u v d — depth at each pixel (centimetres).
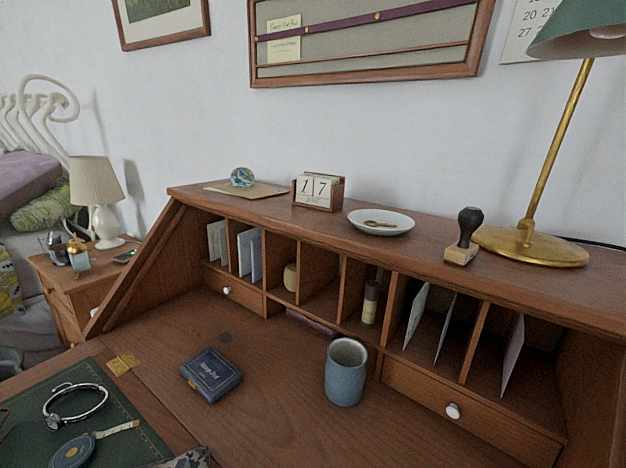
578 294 28.5
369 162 61.0
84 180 112.9
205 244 74.8
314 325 61.7
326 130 64.9
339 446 39.8
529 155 45.2
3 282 118.4
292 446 39.5
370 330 51.5
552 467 37.5
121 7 96.6
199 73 84.4
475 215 31.8
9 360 115.0
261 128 76.2
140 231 141.4
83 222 190.7
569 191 43.7
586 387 34.3
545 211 46.0
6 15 161.3
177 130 99.0
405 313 55.8
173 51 88.5
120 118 120.5
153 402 44.8
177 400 45.2
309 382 49.4
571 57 30.1
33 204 128.6
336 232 42.0
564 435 35.5
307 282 58.3
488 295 31.3
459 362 45.3
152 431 40.7
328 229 43.1
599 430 29.5
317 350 56.5
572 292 28.8
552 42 29.2
